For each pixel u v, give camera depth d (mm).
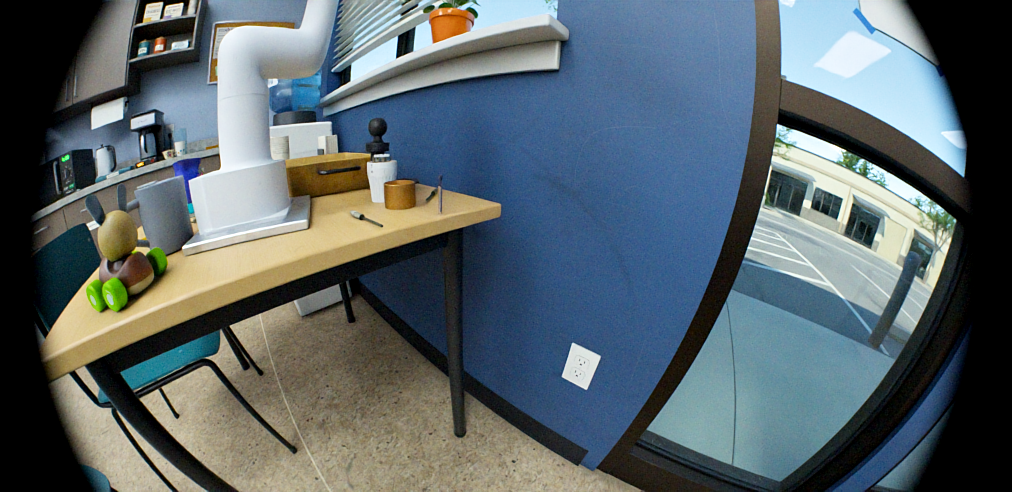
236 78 185
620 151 390
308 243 250
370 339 1093
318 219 326
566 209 484
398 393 860
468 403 864
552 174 481
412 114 688
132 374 179
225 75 174
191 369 304
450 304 514
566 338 567
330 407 737
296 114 854
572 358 565
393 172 412
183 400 481
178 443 130
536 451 705
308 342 994
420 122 675
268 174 262
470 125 569
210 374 650
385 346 1070
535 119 467
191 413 461
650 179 373
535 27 335
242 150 229
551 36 364
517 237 576
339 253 258
